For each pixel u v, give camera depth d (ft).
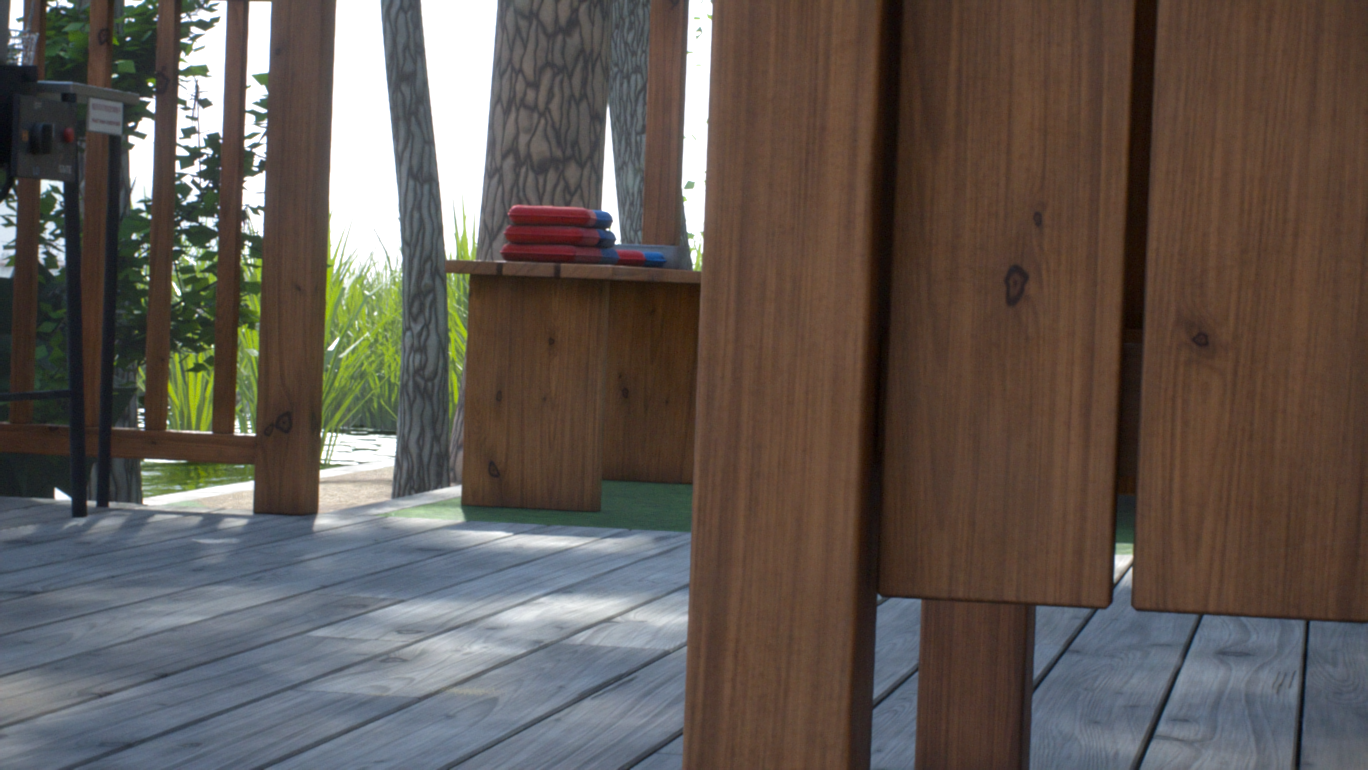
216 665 11.864
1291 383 5.968
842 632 6.003
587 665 12.312
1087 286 6.027
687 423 23.715
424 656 12.396
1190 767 10.231
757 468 6.023
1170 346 6.004
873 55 5.970
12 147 16.702
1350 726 11.392
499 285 20.562
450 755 9.869
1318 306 5.957
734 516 6.032
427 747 10.017
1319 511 5.965
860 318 5.984
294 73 19.143
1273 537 5.980
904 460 6.092
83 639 12.515
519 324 20.546
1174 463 6.007
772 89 6.003
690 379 23.704
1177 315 6.001
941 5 6.061
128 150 26.705
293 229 19.165
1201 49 5.982
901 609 14.966
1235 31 5.971
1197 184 5.989
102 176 19.463
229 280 19.337
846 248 5.986
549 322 20.513
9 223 24.044
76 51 22.547
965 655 9.589
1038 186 6.038
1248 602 5.990
